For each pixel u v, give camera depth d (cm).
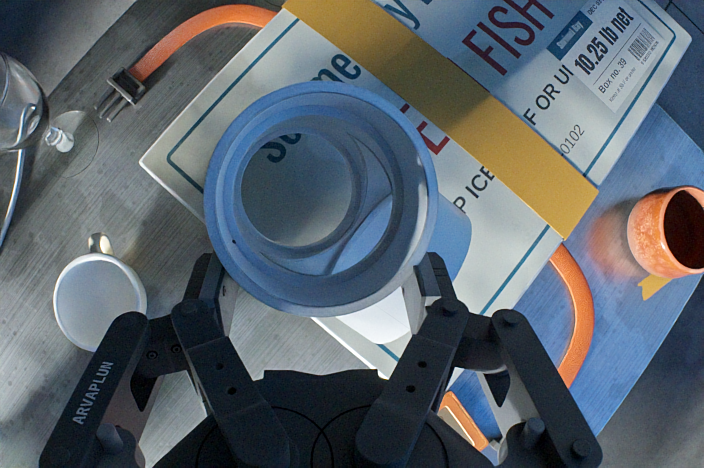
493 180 32.9
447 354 12.3
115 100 46.7
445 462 10.2
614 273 47.3
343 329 31.7
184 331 13.4
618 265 47.4
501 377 14.7
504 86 33.5
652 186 48.3
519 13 34.1
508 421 13.0
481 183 32.8
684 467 131.8
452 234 20.7
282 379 12.4
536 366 12.6
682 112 142.1
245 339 45.8
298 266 24.5
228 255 15.4
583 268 47.3
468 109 33.2
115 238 46.3
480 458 10.3
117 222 46.4
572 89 33.7
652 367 134.4
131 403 12.4
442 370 11.8
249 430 9.9
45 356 45.0
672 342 135.3
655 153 48.7
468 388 46.0
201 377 11.4
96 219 46.4
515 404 12.5
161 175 32.3
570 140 33.3
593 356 46.5
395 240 18.9
